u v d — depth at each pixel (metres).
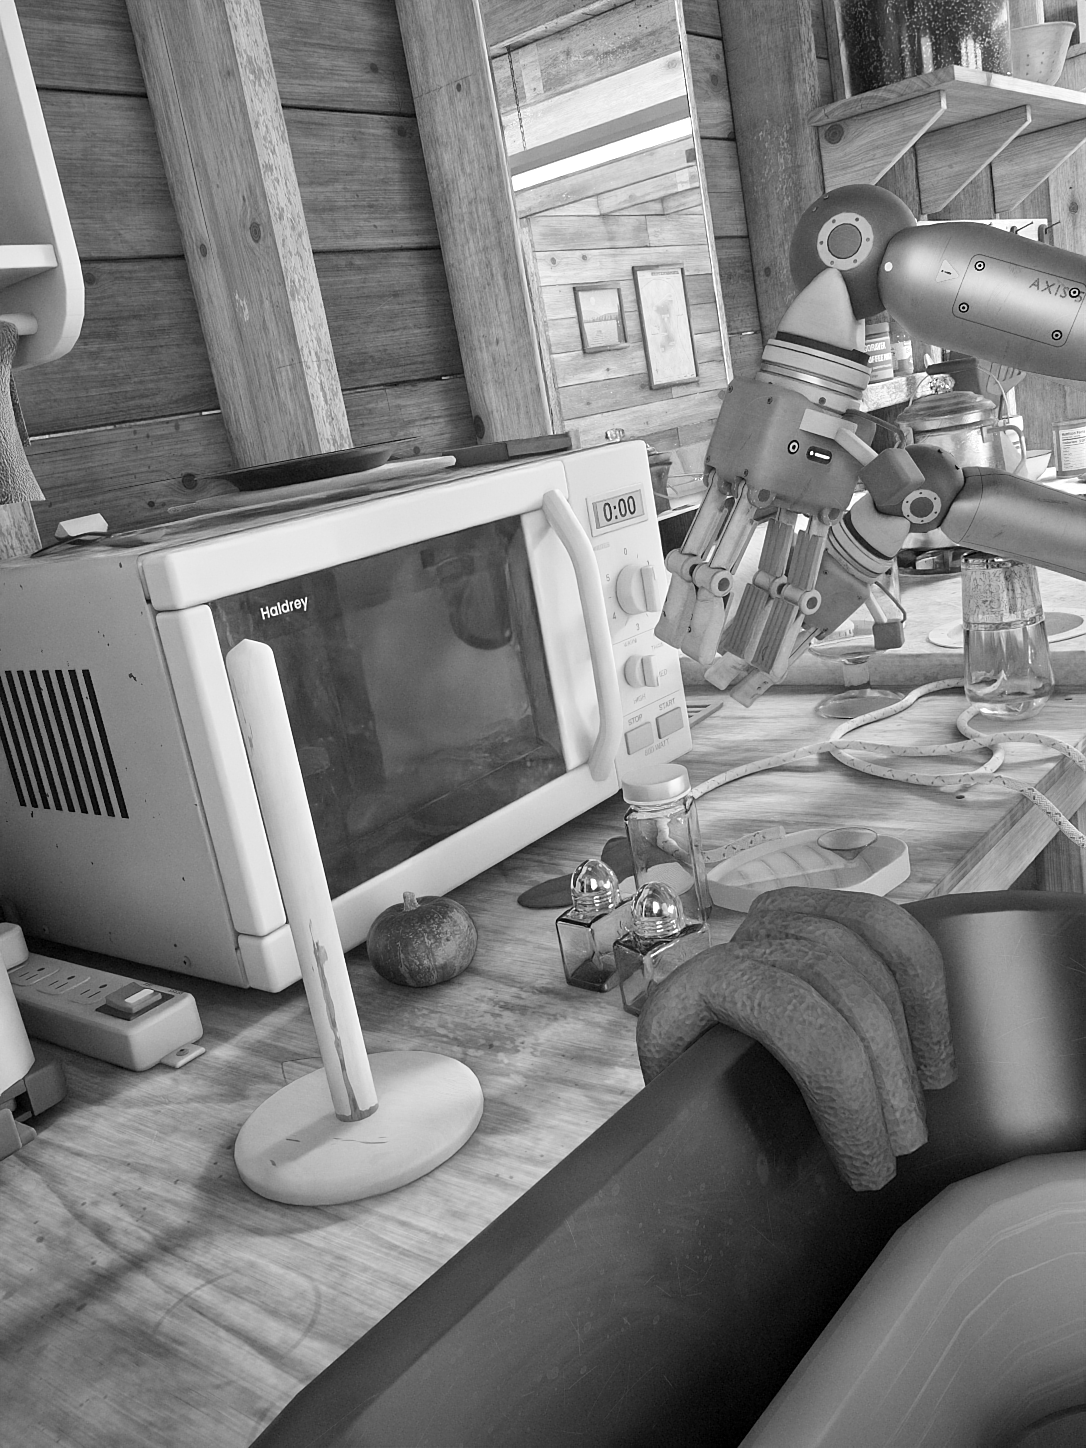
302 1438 0.234
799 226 0.725
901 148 2.081
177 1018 0.802
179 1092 0.754
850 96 2.223
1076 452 2.585
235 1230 0.609
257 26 1.266
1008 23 2.143
